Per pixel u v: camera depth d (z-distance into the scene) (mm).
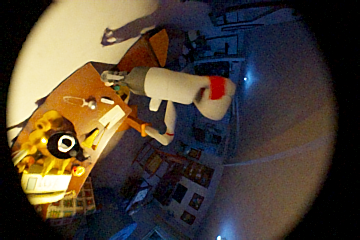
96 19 67
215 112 136
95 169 710
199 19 333
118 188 1030
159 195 2073
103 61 358
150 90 140
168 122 487
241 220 345
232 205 711
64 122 172
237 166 1331
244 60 1733
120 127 1053
